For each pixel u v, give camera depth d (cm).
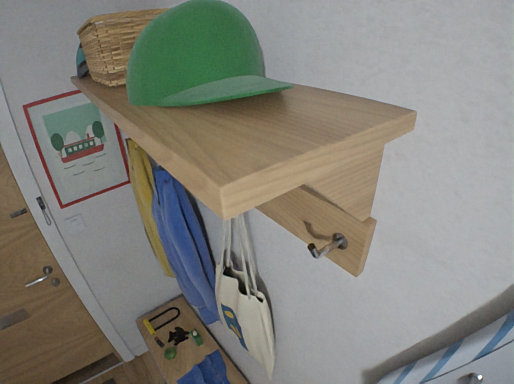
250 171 15.3
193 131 21.6
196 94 26.8
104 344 158.2
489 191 22.7
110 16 38.0
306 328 61.7
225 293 70.2
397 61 25.9
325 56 32.9
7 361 116.3
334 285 48.0
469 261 26.5
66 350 140.8
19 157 92.9
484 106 20.7
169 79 28.0
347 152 20.0
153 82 28.6
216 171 15.5
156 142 20.3
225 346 140.2
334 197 27.9
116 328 159.8
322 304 53.0
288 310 65.7
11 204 97.8
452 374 27.4
